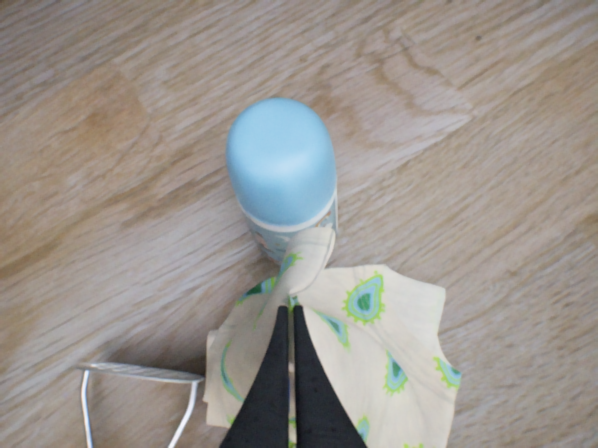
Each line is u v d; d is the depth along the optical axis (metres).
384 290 0.383
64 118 0.457
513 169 0.416
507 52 0.449
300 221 0.291
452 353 0.375
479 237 0.400
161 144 0.443
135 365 0.385
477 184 0.414
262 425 0.132
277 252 0.353
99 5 0.494
